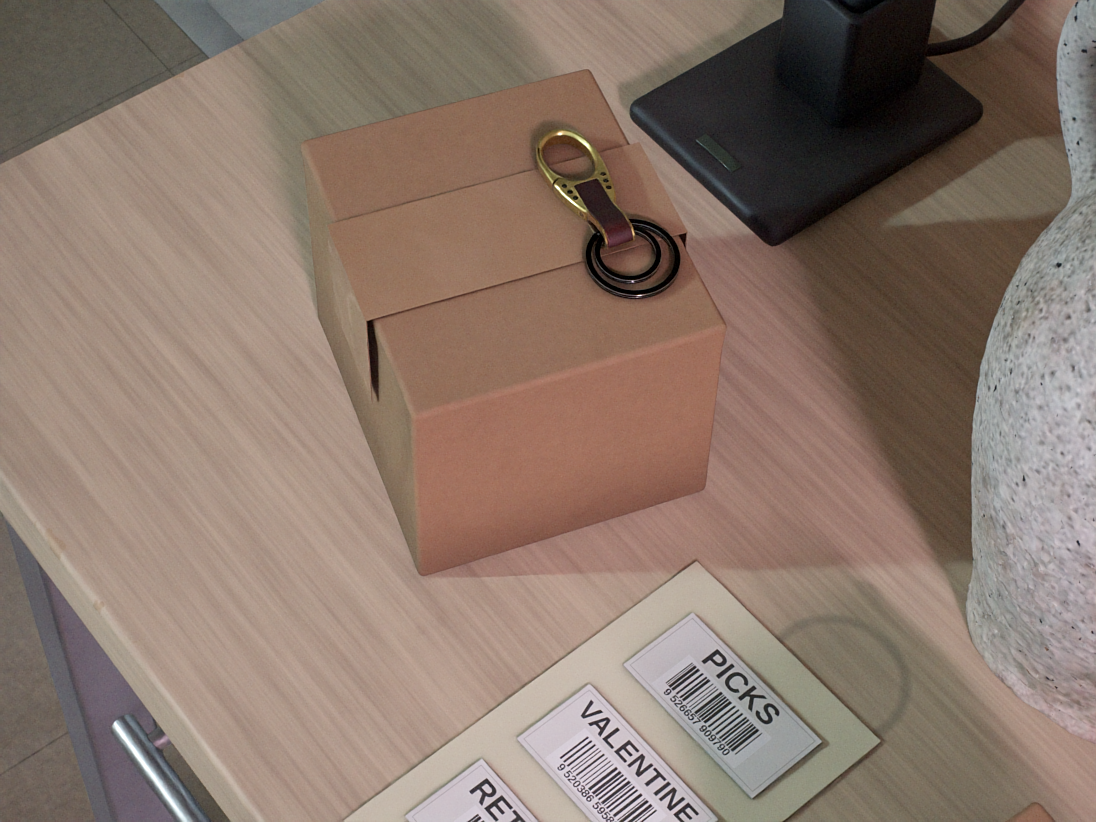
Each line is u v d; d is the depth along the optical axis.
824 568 0.840
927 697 0.806
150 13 2.340
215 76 0.994
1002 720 0.801
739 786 0.781
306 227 0.940
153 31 2.323
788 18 0.950
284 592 0.827
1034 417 0.675
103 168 0.958
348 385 0.878
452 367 0.766
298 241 0.935
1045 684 0.782
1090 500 0.664
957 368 0.901
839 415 0.885
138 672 0.815
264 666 0.807
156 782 0.887
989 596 0.772
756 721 0.795
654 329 0.779
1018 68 1.010
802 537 0.848
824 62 0.944
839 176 0.946
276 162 0.962
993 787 0.784
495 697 0.802
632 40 1.015
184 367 0.892
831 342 0.908
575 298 0.786
